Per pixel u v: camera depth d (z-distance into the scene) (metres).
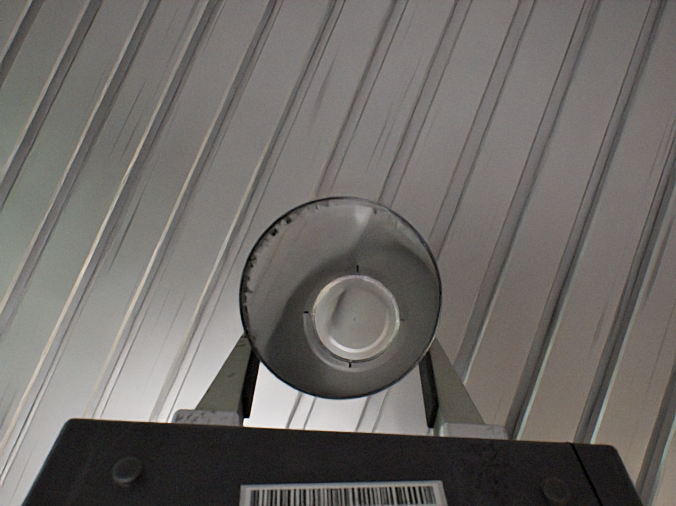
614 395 0.298
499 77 0.342
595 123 0.322
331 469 0.120
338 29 0.340
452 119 0.327
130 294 0.323
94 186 0.335
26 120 0.344
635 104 0.322
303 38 0.341
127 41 0.349
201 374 0.313
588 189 0.328
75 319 0.335
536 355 0.315
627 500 0.117
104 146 0.338
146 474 0.116
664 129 0.319
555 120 0.331
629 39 0.328
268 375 0.311
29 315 0.325
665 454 0.293
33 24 0.354
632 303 0.310
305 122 0.333
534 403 0.300
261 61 0.340
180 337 0.317
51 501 0.110
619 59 0.327
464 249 0.315
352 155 0.328
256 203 0.339
